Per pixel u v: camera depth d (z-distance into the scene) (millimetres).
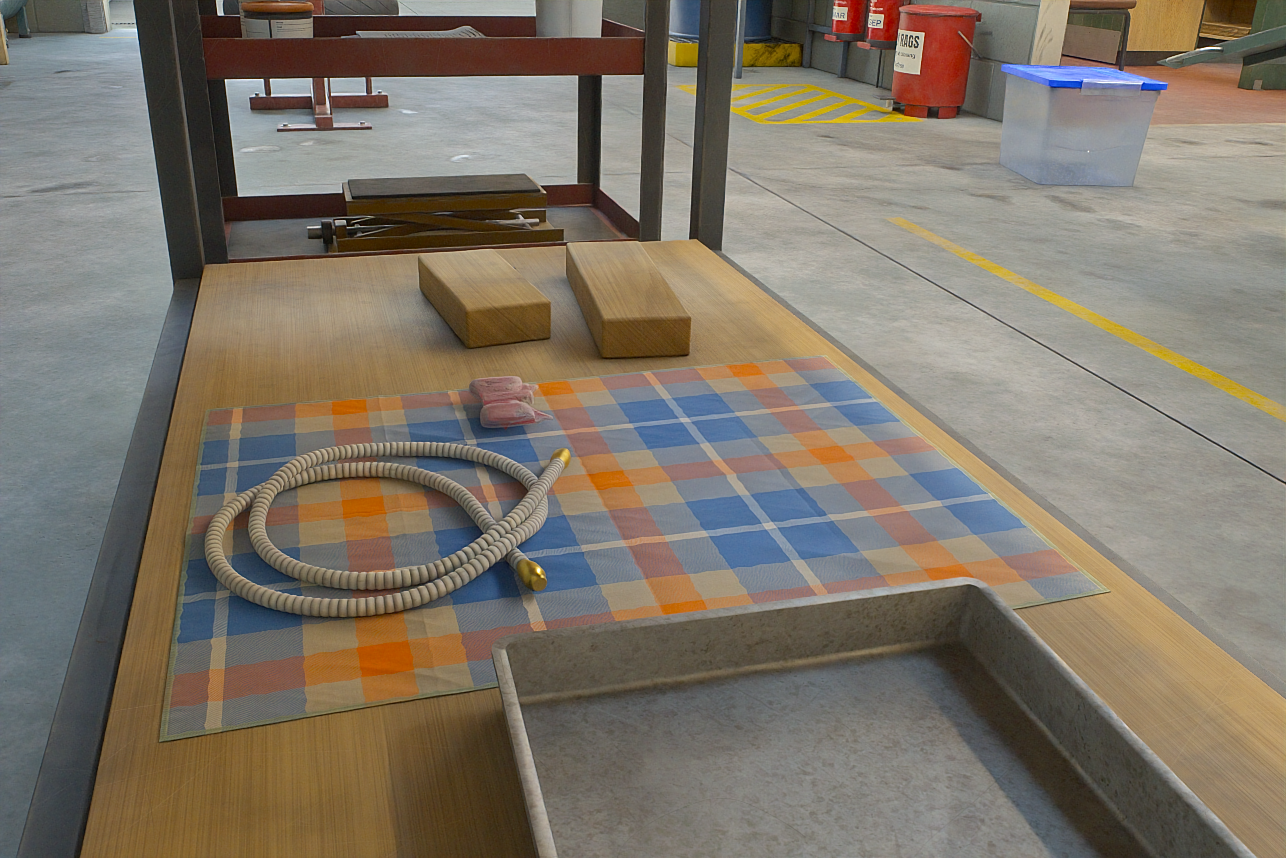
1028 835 547
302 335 1181
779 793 570
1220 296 2301
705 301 1329
